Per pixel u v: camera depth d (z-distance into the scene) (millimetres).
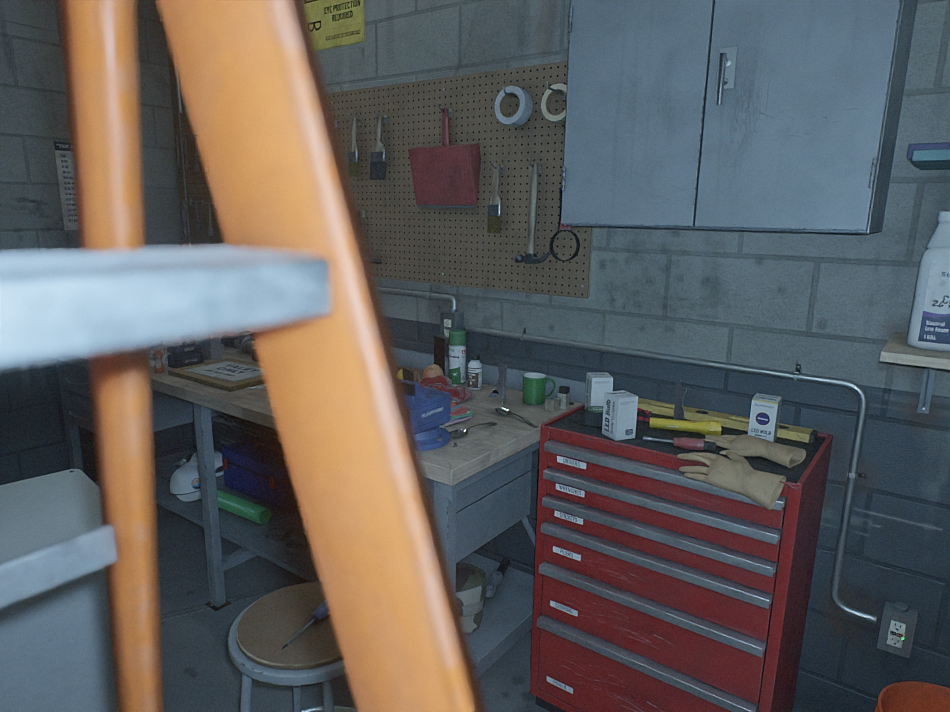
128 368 466
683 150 1628
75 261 237
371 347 314
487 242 2361
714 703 1667
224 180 334
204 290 251
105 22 376
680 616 1690
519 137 2209
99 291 220
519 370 2385
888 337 1697
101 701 1407
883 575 1802
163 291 238
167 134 3415
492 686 2182
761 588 1569
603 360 2193
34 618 1286
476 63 2283
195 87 330
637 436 1798
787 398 1870
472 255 2410
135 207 428
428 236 2518
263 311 273
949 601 1720
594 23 1705
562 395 2169
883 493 1767
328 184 305
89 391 2905
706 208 1620
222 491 3015
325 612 1515
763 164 1527
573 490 1837
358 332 308
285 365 340
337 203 308
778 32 1462
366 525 331
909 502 1735
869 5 1356
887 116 1403
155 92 3334
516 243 2289
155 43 3299
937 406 1660
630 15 1647
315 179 299
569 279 2191
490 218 2279
